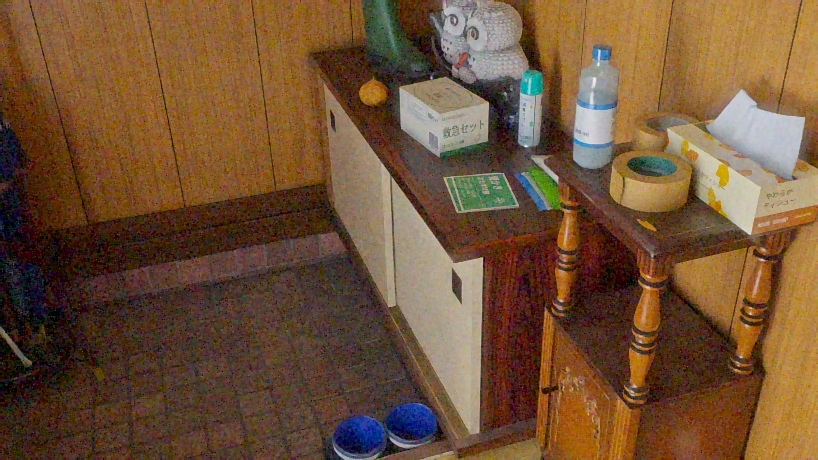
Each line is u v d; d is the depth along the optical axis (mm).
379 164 2137
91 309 2835
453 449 1899
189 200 2792
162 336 2690
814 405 1382
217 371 2528
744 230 1247
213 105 2659
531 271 1723
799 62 1271
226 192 2822
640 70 1691
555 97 2078
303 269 3016
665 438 1473
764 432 1524
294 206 2920
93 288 2811
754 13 1344
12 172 2281
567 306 1620
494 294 1721
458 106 1927
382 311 2364
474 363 1798
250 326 2723
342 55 2645
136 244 2779
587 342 1561
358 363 2540
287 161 2840
